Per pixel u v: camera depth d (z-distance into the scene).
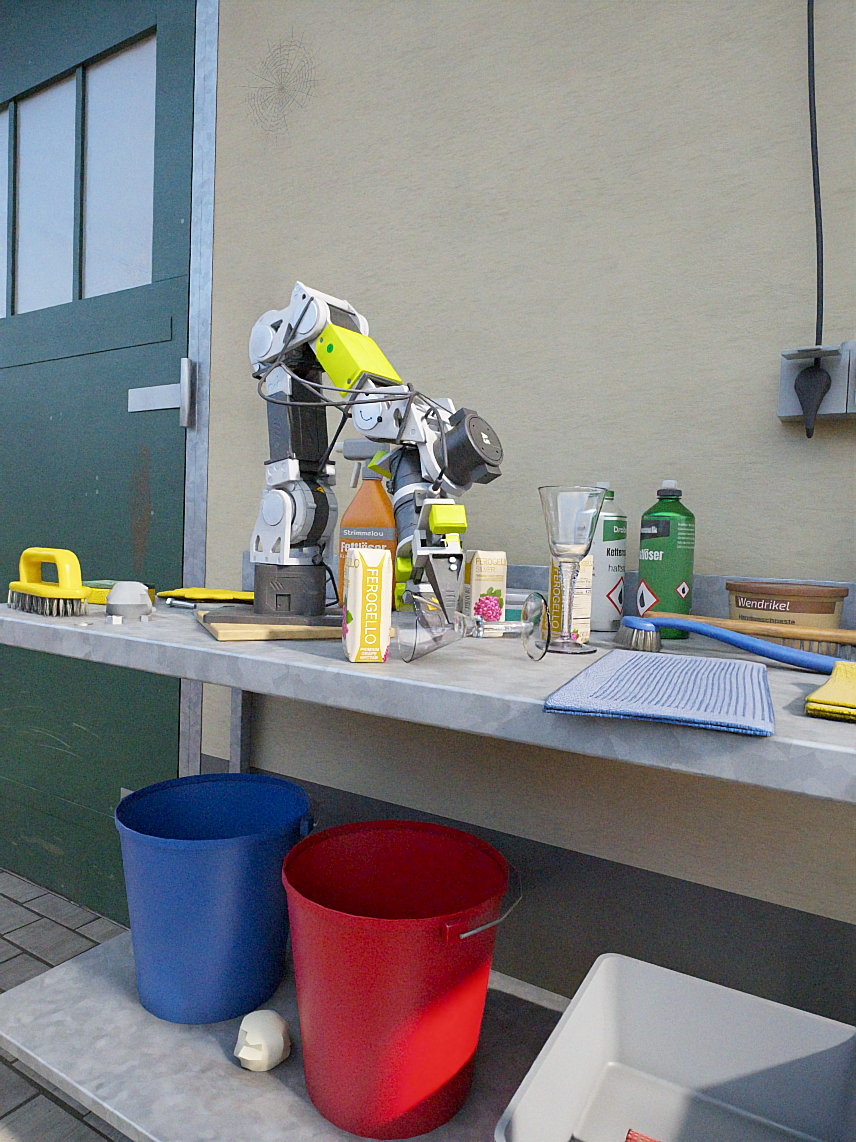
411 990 0.796
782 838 0.965
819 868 0.943
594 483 1.091
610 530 0.965
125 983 1.091
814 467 0.939
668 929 1.044
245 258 1.456
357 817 1.331
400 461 0.753
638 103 1.049
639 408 1.055
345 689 0.626
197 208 1.521
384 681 0.605
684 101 1.016
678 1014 0.917
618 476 1.072
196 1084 0.896
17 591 0.978
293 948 0.880
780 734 0.456
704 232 1.005
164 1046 0.961
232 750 1.436
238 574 1.479
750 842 0.986
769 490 0.967
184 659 0.732
